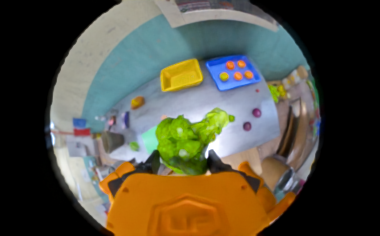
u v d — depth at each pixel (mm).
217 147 463
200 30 275
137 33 209
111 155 823
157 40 307
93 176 2276
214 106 487
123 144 709
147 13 105
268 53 325
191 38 336
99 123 1259
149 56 412
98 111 800
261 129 383
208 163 117
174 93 572
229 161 569
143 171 70
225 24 204
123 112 743
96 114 845
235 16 69
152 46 340
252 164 498
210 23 216
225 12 65
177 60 520
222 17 92
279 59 313
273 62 418
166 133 125
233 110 451
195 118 516
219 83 482
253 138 398
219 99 480
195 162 95
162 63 516
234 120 412
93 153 2341
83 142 1871
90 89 378
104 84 450
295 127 548
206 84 510
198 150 104
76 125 530
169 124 133
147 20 150
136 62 420
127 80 558
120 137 680
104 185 158
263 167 770
